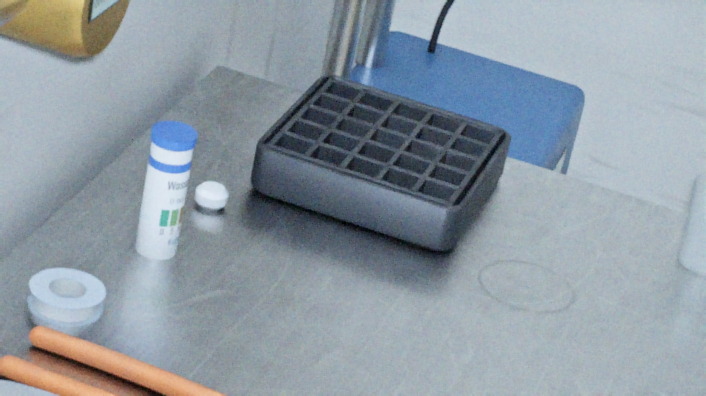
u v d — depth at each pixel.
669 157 2.292
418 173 1.623
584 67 2.283
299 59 2.152
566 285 1.593
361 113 1.715
